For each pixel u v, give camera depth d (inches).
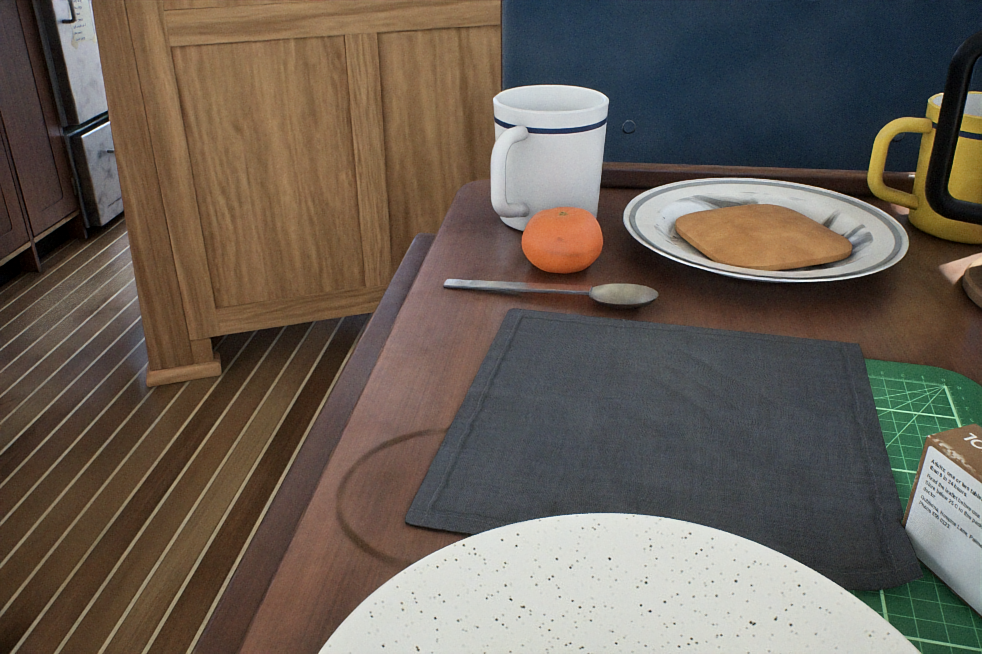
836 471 14.92
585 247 21.84
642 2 42.00
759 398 16.97
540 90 25.62
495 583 11.94
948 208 20.30
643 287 20.99
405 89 68.04
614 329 19.69
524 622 11.59
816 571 12.83
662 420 16.34
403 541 13.69
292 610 12.43
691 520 13.86
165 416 68.13
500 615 11.64
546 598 11.88
